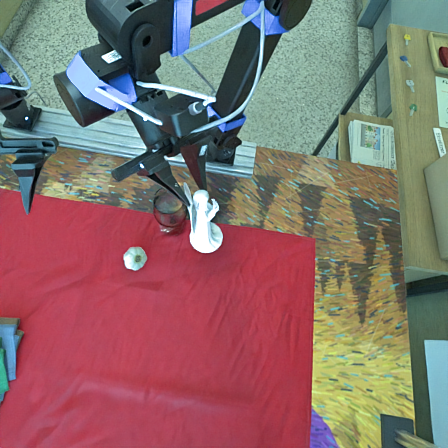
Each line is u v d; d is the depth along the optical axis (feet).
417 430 3.593
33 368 1.932
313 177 2.576
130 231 2.301
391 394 2.012
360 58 7.307
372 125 4.721
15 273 2.137
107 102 1.142
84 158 2.505
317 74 7.032
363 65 7.229
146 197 2.414
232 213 2.410
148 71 1.130
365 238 2.404
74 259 2.199
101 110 1.153
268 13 1.438
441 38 3.584
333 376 2.030
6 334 1.905
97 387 1.914
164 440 1.840
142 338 2.038
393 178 2.623
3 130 2.440
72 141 2.442
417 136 3.065
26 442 1.794
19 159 1.159
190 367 1.993
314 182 2.559
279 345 2.076
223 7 1.182
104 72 1.079
